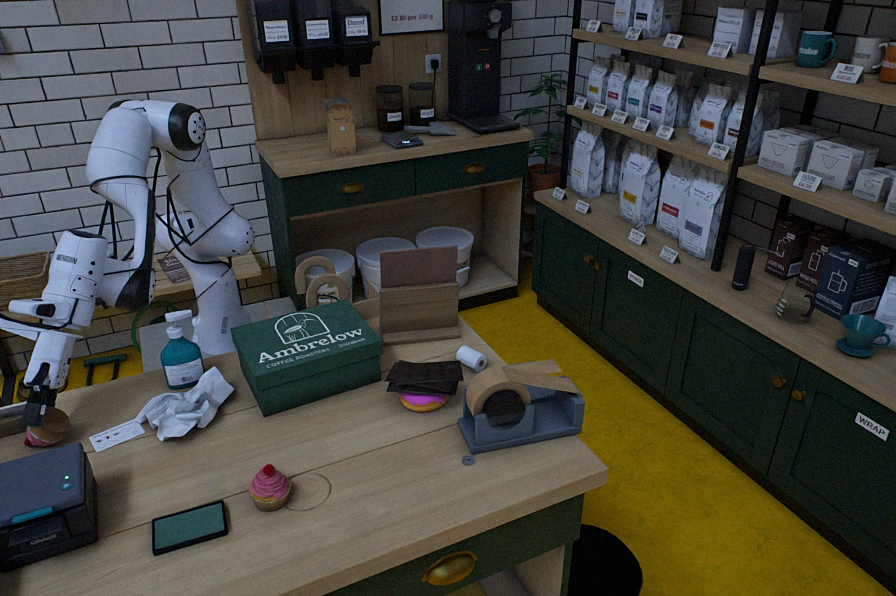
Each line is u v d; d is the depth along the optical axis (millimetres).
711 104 2436
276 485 1100
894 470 1880
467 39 3034
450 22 3105
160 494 1151
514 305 3524
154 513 1115
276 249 3213
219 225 1700
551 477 1176
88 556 1042
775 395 2184
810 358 2022
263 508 1107
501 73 3429
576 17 2885
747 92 2183
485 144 3039
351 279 3233
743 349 2274
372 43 2788
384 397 1378
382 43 3077
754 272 2467
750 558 2121
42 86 2620
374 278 3269
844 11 2168
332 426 1300
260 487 1099
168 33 2721
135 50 2698
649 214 2846
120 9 2618
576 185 3178
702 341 2442
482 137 3046
